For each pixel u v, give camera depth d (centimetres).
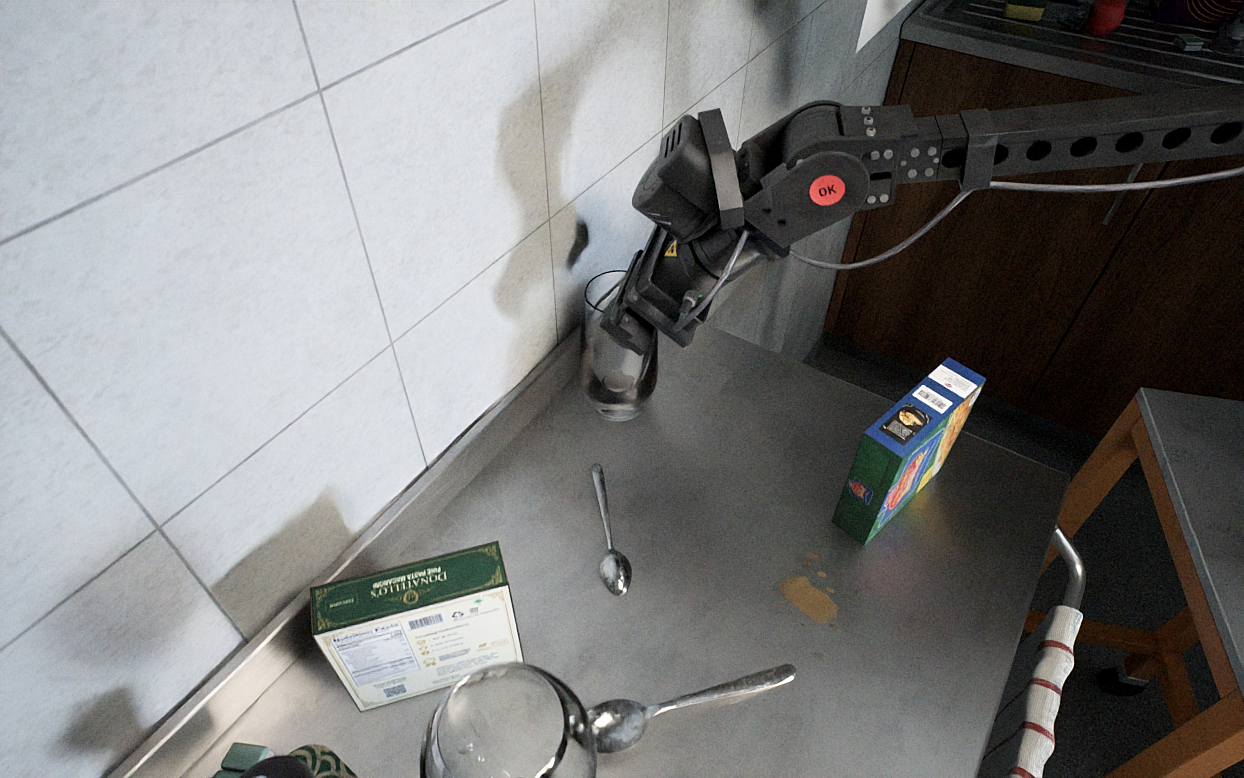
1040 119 51.8
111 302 38.7
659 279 64.4
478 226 61.5
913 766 57.0
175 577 49.7
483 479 74.5
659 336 88.7
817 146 51.7
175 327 42.3
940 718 59.4
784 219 54.8
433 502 69.9
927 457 67.3
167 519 47.2
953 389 65.5
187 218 40.3
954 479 75.2
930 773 56.6
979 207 160.3
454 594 51.8
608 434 78.6
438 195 56.0
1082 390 173.3
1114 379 167.5
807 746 57.8
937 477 75.3
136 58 35.2
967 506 73.0
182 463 46.5
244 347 46.8
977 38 139.9
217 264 42.9
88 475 41.6
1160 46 138.4
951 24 144.1
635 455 76.8
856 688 60.9
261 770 44.9
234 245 43.3
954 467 76.2
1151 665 137.7
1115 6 136.3
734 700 60.1
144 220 38.4
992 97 145.9
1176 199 140.0
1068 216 151.8
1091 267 155.4
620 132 74.2
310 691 60.2
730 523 71.4
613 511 72.2
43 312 36.3
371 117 47.8
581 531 70.6
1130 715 146.2
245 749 55.7
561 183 69.1
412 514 67.7
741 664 62.1
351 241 50.7
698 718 59.2
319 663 61.8
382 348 57.7
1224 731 74.6
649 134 79.3
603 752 56.2
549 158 65.9
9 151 32.6
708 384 83.6
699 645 63.2
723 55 86.3
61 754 48.0
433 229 57.0
